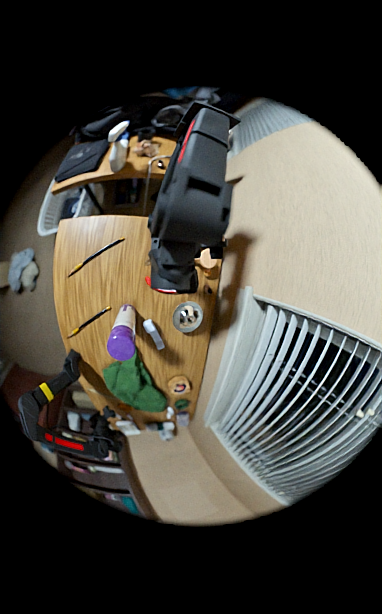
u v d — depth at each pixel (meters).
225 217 0.107
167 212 0.084
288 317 0.372
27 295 0.430
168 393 0.621
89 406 0.862
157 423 0.656
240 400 0.500
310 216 0.194
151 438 0.861
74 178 0.135
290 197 0.228
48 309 0.646
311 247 0.219
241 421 0.451
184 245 0.150
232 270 0.519
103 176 0.216
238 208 0.447
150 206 0.896
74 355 0.315
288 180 0.204
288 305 0.302
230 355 0.481
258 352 0.412
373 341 0.068
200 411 0.780
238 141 0.329
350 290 0.136
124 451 0.516
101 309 0.369
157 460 0.590
